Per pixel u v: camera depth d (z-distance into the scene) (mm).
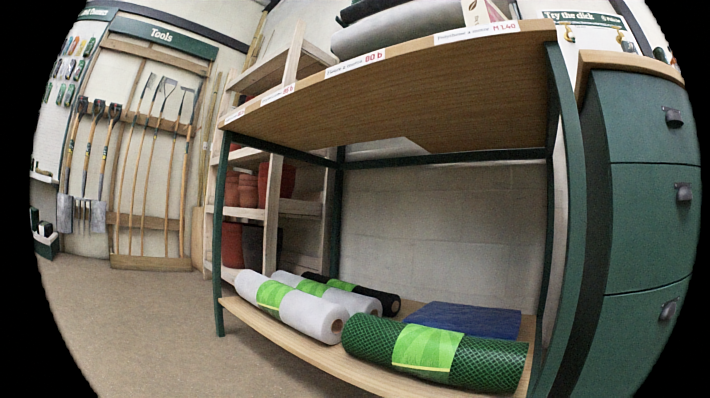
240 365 688
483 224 1057
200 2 1835
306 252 1649
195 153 2064
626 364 205
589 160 510
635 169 291
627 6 445
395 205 1321
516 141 868
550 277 849
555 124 566
